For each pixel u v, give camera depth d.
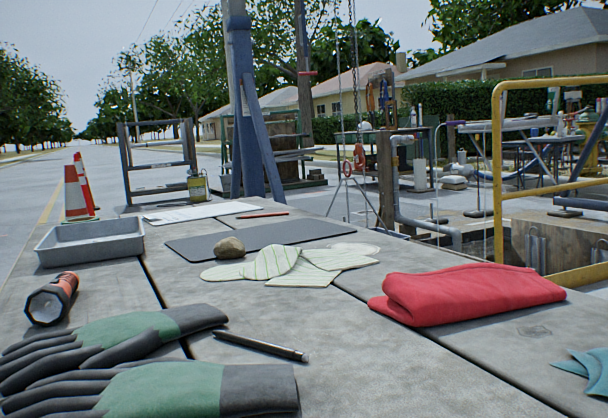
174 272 0.902
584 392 0.418
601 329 0.537
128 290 0.813
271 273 0.820
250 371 0.460
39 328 0.676
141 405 0.407
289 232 1.139
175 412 0.404
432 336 0.559
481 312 0.584
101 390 0.446
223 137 8.835
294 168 9.459
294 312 0.660
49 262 0.994
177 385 0.429
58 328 0.670
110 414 0.402
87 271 0.956
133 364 0.493
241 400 0.418
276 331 0.603
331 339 0.568
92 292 0.819
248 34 2.921
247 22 2.905
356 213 6.087
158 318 0.600
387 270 0.808
